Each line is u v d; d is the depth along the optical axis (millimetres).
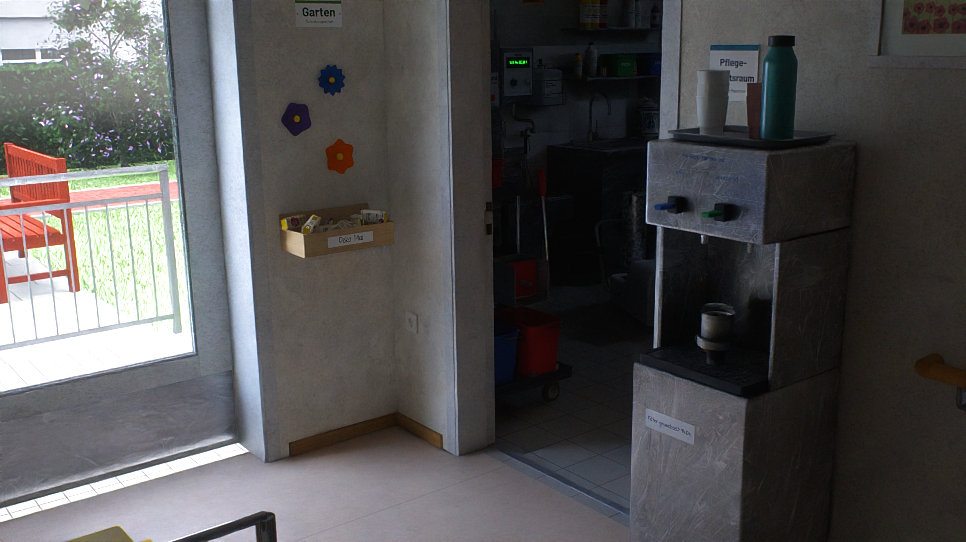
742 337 2527
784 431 2322
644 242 5924
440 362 3917
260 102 3599
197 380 3910
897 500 2388
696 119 2699
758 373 2305
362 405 4127
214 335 3923
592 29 6553
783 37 2149
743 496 2264
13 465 3519
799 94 2429
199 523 3400
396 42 3810
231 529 988
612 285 6048
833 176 2261
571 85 6888
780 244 2178
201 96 3716
